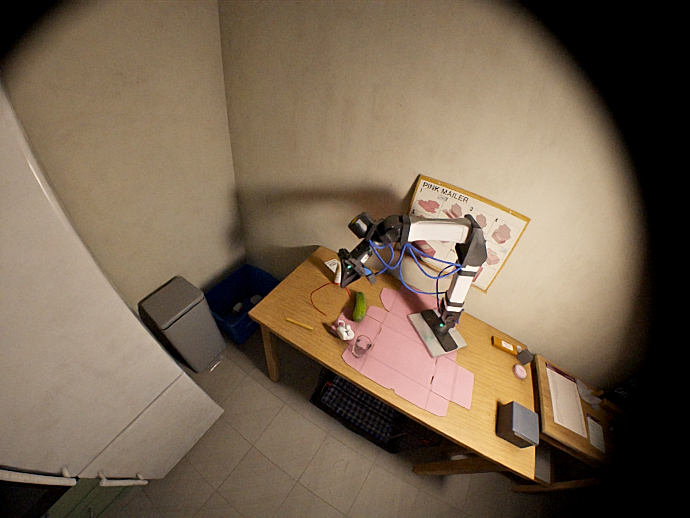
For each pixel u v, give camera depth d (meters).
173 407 0.730
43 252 0.242
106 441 0.486
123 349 0.457
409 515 0.773
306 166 0.928
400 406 0.562
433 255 0.748
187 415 0.840
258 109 0.863
